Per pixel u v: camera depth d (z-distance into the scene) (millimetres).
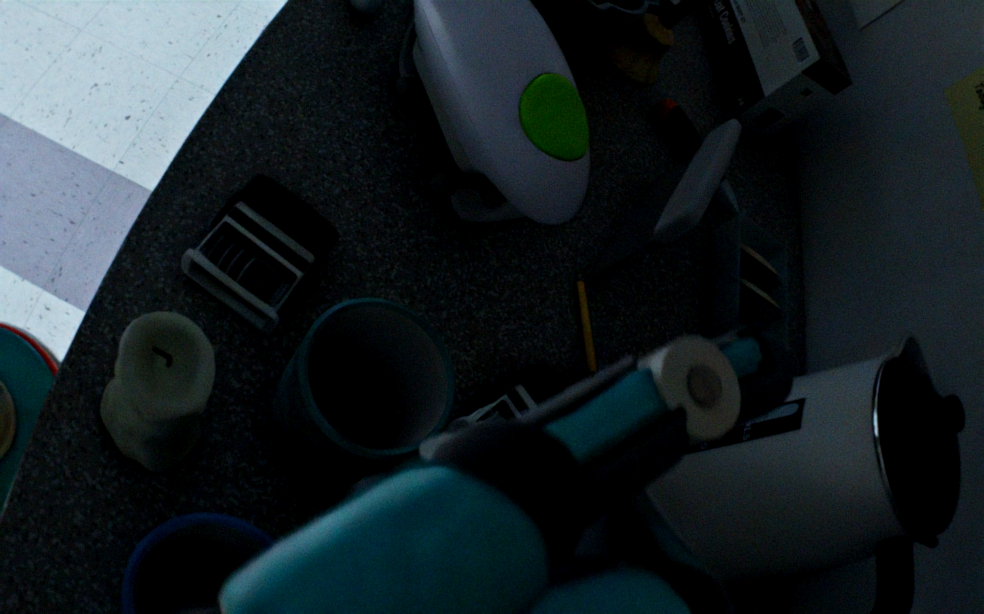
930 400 358
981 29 598
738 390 70
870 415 337
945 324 542
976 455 457
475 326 477
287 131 451
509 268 511
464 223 503
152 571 306
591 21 577
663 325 577
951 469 348
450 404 340
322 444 317
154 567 307
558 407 65
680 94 732
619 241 559
